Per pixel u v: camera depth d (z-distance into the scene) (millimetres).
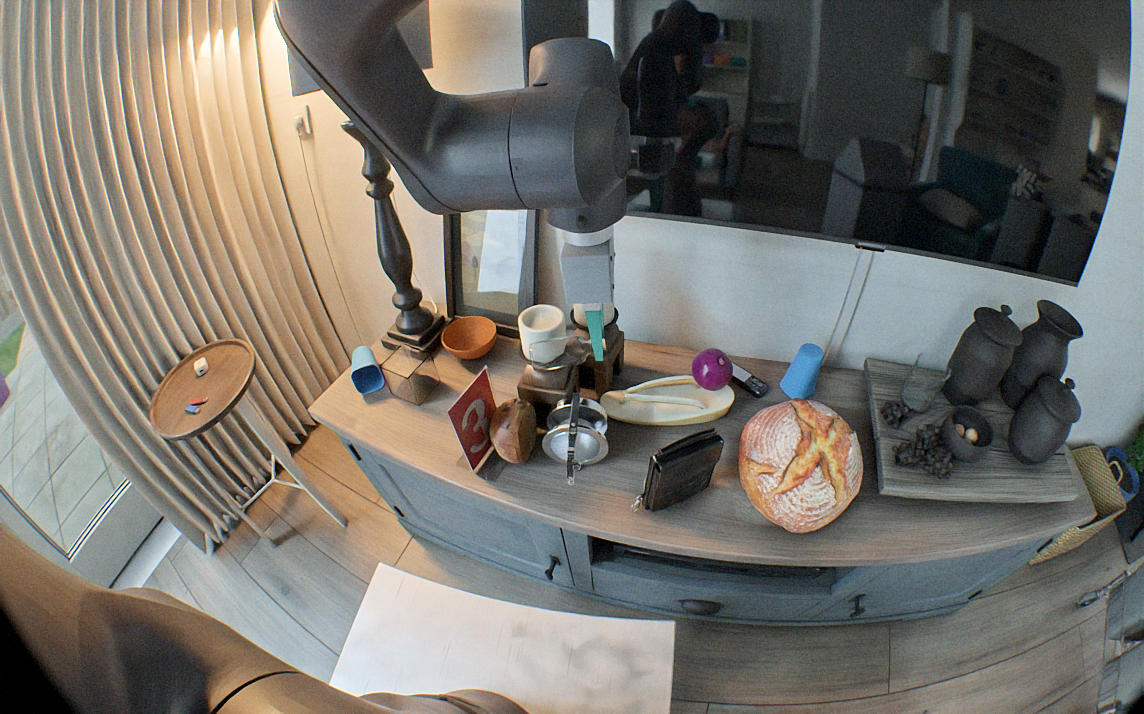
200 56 616
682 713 491
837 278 690
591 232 397
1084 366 522
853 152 524
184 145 646
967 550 332
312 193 962
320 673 456
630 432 640
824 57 472
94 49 266
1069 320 406
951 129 444
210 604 473
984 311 499
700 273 773
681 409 653
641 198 668
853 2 415
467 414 531
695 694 533
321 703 56
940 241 531
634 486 546
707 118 572
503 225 815
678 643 661
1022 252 469
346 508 938
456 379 747
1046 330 421
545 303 921
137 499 539
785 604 564
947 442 447
